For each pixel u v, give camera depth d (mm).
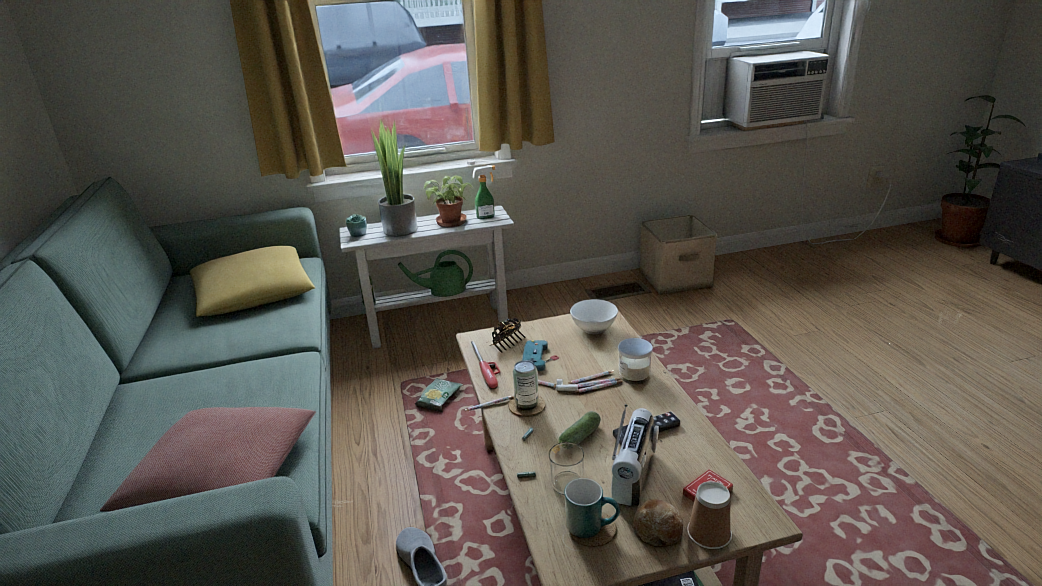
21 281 1704
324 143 2806
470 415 2486
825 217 3734
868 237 3741
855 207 3758
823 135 3483
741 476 1536
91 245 2062
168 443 1608
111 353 2027
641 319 3061
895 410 2394
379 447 2359
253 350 2162
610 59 3033
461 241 2849
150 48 2553
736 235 3626
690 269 3233
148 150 2704
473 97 3033
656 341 2879
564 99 3058
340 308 3201
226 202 2869
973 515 1953
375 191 3001
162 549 1237
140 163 2717
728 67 3296
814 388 2534
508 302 3274
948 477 2092
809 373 2621
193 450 1555
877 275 3328
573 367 1967
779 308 3086
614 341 2083
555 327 2178
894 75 3454
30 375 1553
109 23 2485
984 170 3766
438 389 2581
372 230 2851
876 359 2683
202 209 2856
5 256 2008
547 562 1350
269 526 1276
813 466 2159
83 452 1655
